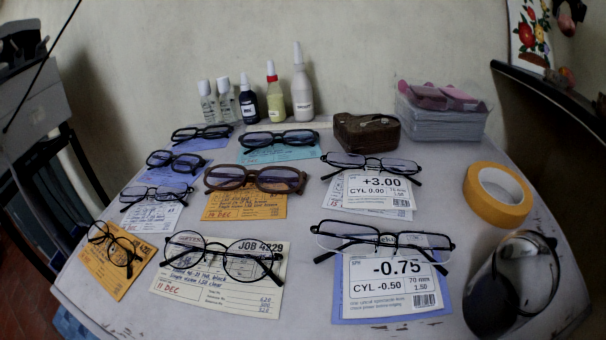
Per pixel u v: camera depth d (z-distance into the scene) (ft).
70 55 1.559
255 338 0.474
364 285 0.539
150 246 0.747
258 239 0.759
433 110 1.086
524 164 1.490
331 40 1.355
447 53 1.214
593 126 0.266
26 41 0.737
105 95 1.833
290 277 0.625
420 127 1.107
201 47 1.492
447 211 0.724
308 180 0.997
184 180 1.106
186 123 1.900
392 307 0.471
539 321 0.243
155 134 2.024
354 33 1.299
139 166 2.328
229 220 0.848
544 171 1.435
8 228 0.692
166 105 1.821
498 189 0.744
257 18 1.331
